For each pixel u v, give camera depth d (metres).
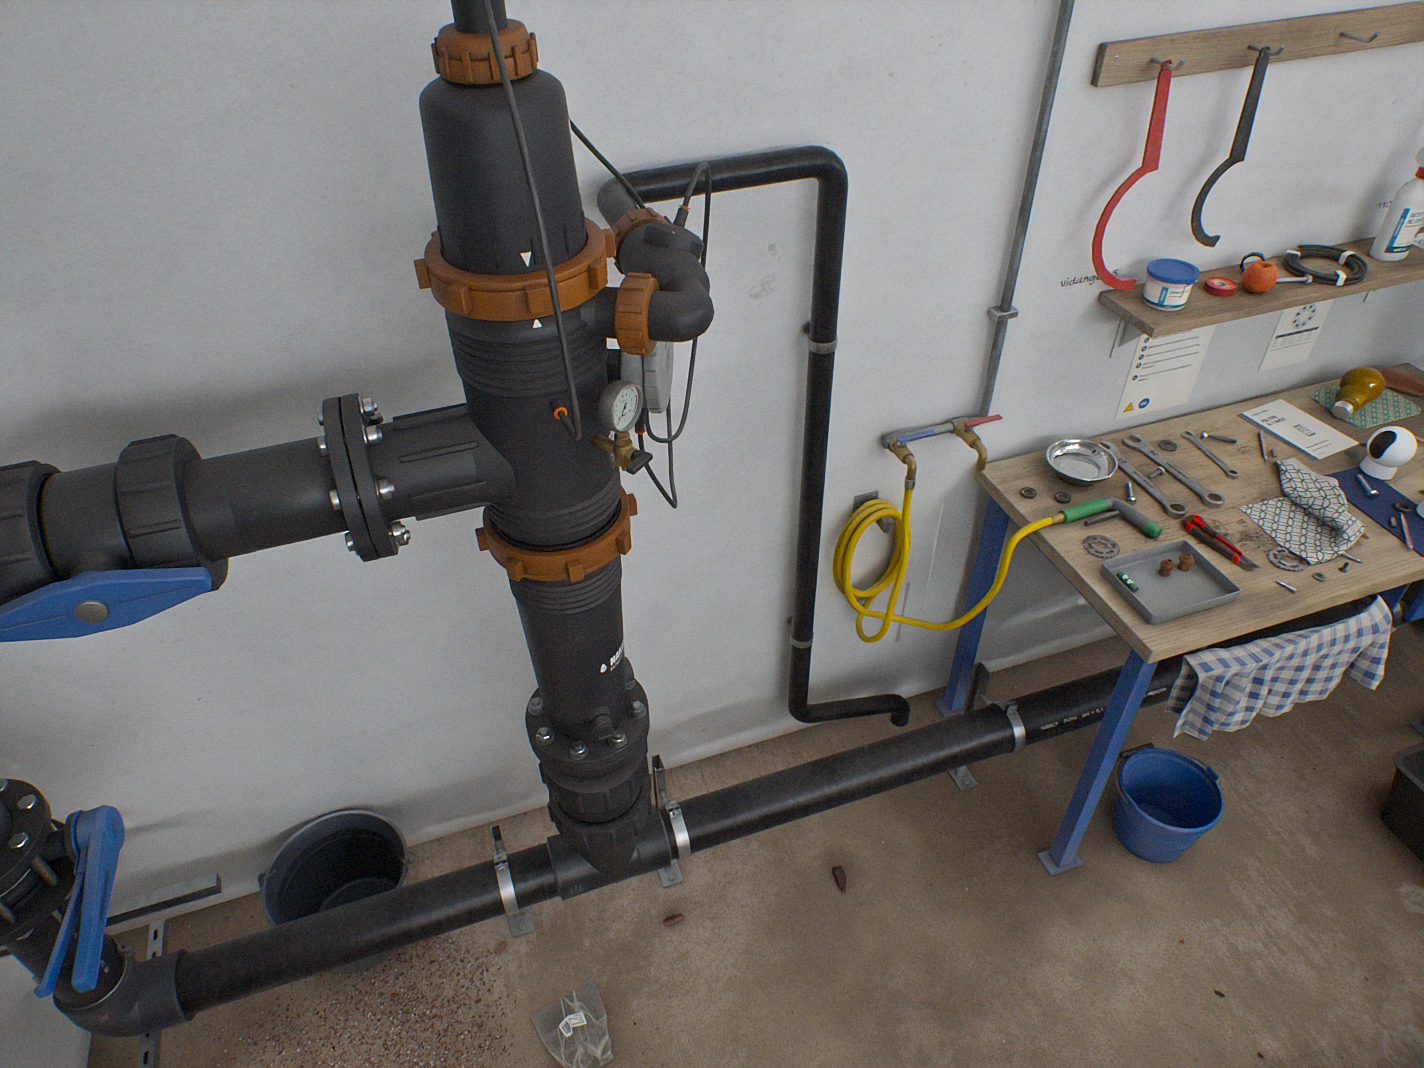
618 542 1.364
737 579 2.179
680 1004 2.078
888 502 2.152
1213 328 2.178
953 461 2.171
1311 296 1.966
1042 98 1.653
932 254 1.804
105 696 1.810
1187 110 1.791
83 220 1.312
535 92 0.988
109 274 1.364
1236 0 1.682
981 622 2.439
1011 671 2.768
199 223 1.362
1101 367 2.140
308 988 2.125
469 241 1.053
